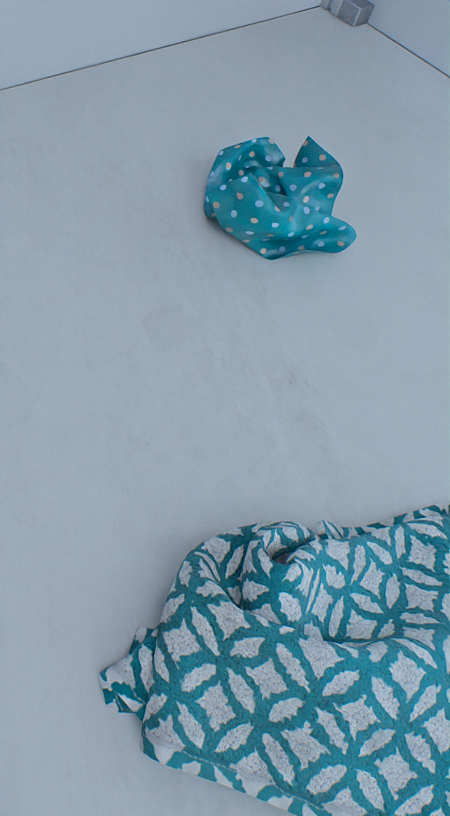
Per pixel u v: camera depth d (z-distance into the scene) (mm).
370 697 326
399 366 523
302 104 754
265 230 558
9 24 689
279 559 390
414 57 835
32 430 470
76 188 640
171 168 667
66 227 605
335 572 374
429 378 517
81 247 589
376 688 327
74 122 709
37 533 423
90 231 603
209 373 509
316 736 328
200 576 365
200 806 337
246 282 572
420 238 620
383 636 356
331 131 723
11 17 684
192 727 336
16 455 457
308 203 598
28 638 383
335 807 323
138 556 417
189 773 346
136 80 768
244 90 766
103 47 773
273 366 517
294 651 333
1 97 732
